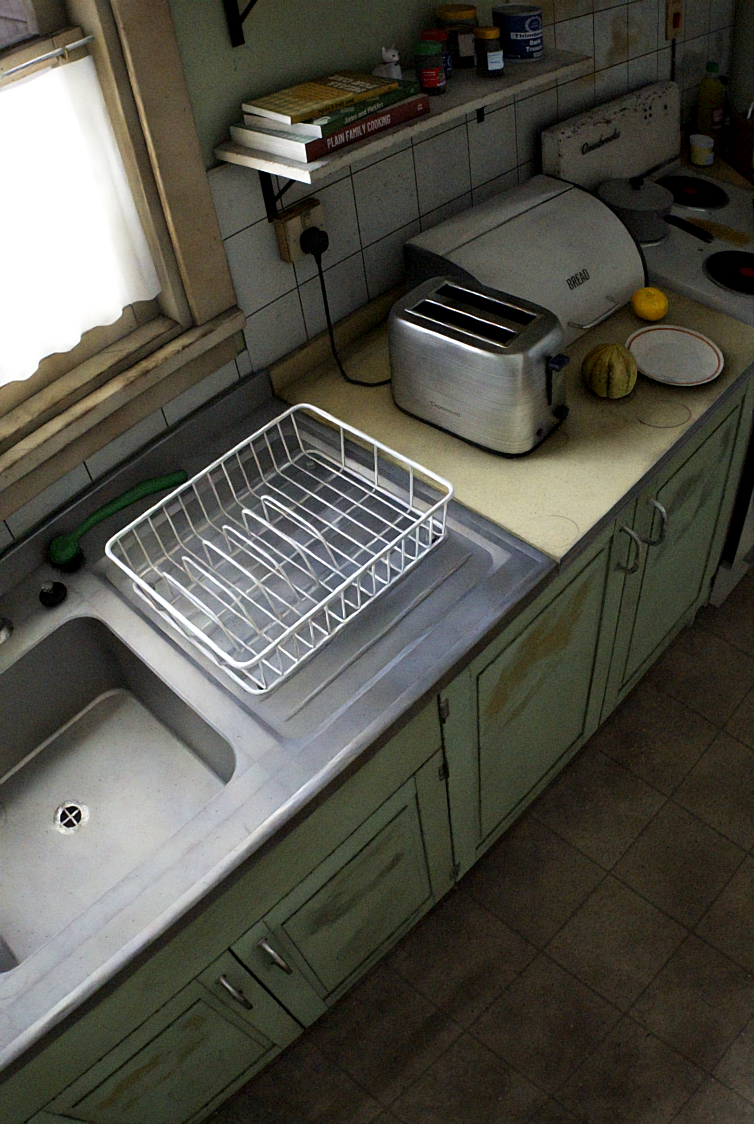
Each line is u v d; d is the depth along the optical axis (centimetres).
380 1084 156.2
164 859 98.5
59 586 126.8
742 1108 141.7
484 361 122.5
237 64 110.3
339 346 156.3
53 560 127.3
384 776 117.1
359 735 106.8
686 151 206.5
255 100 111.9
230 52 108.2
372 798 118.0
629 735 201.2
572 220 149.6
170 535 133.0
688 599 194.9
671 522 156.2
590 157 169.6
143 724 131.4
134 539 132.9
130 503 132.5
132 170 110.4
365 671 113.5
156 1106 123.3
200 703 112.2
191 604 123.8
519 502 128.4
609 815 189.0
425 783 129.4
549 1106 149.0
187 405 139.2
